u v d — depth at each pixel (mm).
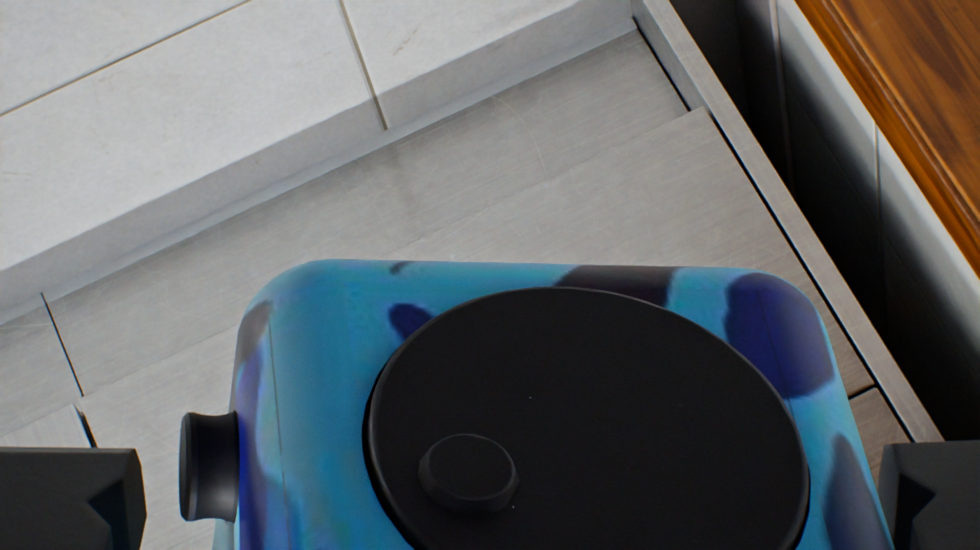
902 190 1907
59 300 2043
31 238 1987
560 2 2035
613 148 1952
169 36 1865
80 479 130
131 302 2031
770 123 2217
